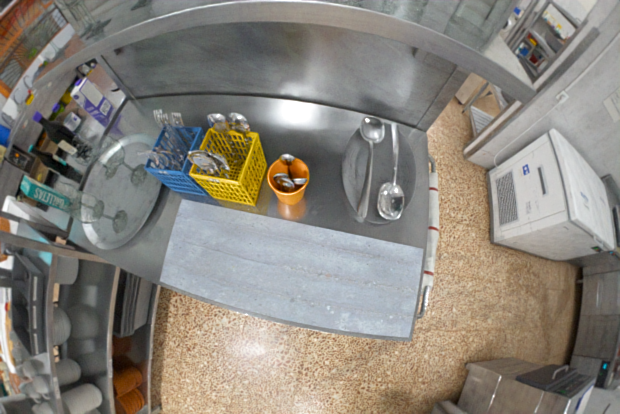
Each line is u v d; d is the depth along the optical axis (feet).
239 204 1.673
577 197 1.883
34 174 1.760
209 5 0.480
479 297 4.192
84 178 1.782
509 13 0.463
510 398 1.958
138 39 0.579
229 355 3.921
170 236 1.608
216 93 1.969
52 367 1.016
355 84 1.602
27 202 1.547
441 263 4.398
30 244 0.993
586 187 1.967
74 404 1.201
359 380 3.817
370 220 1.590
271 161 1.760
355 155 1.751
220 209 1.652
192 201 1.667
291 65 1.528
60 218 1.629
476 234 4.560
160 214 1.650
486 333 3.961
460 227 4.598
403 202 1.593
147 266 1.545
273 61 1.506
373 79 1.497
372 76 1.469
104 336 2.181
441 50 0.510
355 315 1.482
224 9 0.505
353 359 3.936
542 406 1.176
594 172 2.129
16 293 1.009
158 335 3.944
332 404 3.680
